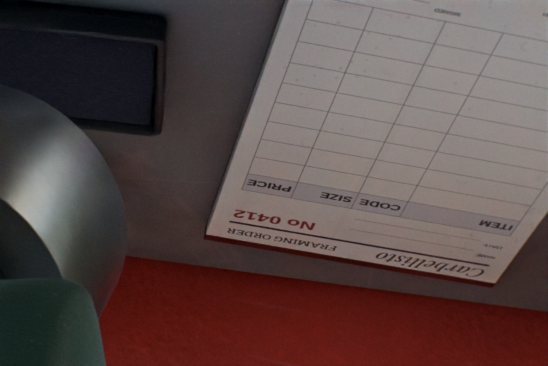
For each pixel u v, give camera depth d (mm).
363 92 604
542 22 555
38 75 608
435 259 714
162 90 605
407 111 612
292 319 755
